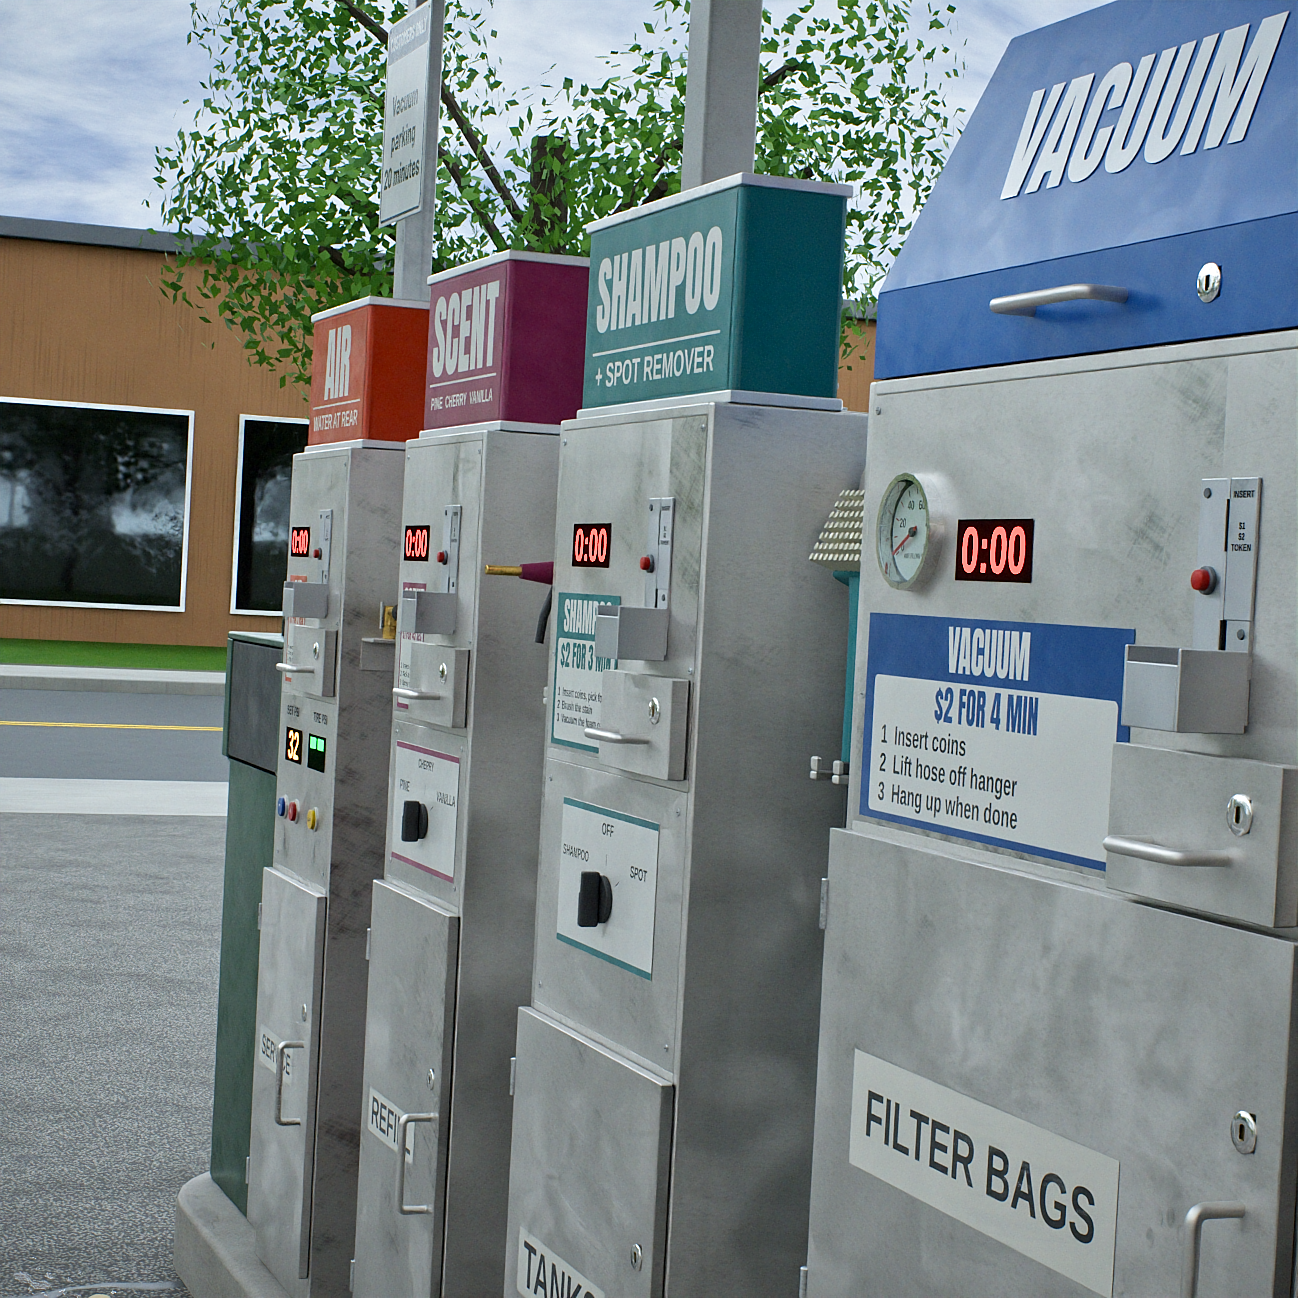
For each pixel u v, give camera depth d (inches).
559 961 103.82
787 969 93.08
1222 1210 57.92
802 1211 93.69
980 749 71.77
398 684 127.73
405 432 139.99
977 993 70.19
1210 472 61.72
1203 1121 59.83
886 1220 74.68
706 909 91.80
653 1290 91.75
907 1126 73.66
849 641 83.81
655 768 92.82
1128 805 63.15
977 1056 70.04
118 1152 196.01
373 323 139.12
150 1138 201.35
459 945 116.59
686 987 91.63
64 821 438.02
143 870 374.91
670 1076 92.23
